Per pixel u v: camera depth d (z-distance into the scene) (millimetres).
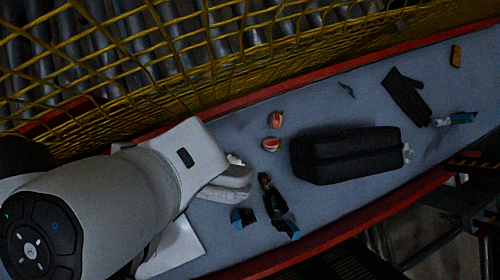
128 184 173
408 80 830
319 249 705
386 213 734
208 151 256
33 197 118
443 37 764
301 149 655
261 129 768
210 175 255
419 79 848
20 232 113
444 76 866
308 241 755
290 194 783
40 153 205
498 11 1062
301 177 689
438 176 783
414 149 846
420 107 835
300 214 788
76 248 119
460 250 1995
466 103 886
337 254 1300
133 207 166
